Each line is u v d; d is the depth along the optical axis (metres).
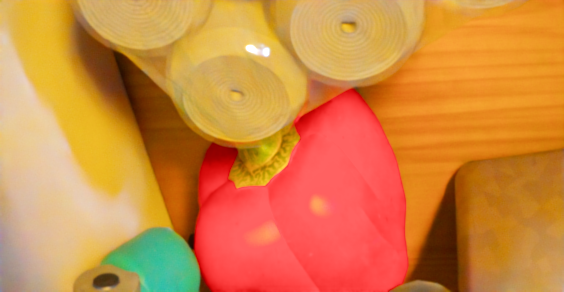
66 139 0.297
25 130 0.265
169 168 0.405
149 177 0.390
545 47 0.337
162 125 0.385
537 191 0.368
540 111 0.362
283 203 0.317
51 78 0.286
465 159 0.387
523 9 0.325
